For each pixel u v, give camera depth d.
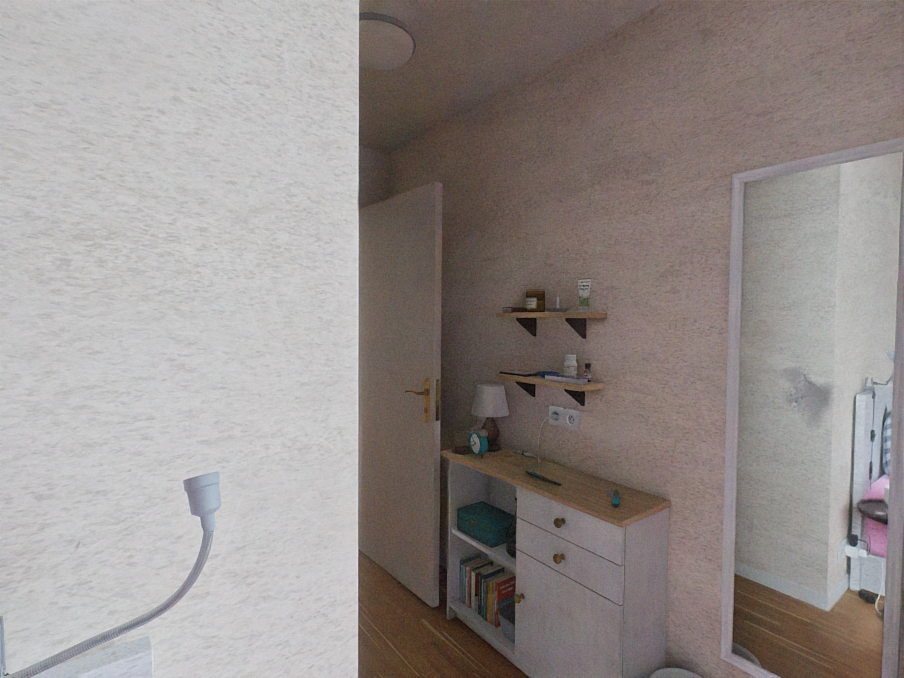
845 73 1.242
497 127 2.308
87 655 0.556
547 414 2.080
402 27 1.755
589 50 1.877
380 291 2.646
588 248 1.895
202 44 0.624
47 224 0.537
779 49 1.360
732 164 1.464
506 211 2.267
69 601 0.561
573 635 1.621
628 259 1.754
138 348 0.593
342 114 0.742
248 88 0.659
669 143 1.623
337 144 0.739
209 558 0.650
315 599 0.743
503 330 2.296
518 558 1.828
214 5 0.631
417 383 2.379
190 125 0.619
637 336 1.729
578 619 1.603
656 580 1.595
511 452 2.190
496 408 2.167
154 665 0.615
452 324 2.623
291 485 0.714
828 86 1.271
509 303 2.260
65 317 0.550
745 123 1.433
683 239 1.589
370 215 2.719
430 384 2.294
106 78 0.565
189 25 0.614
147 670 0.563
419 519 2.385
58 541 0.553
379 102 2.410
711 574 1.533
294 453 0.715
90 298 0.563
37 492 0.540
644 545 1.543
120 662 0.547
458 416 2.592
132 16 0.578
